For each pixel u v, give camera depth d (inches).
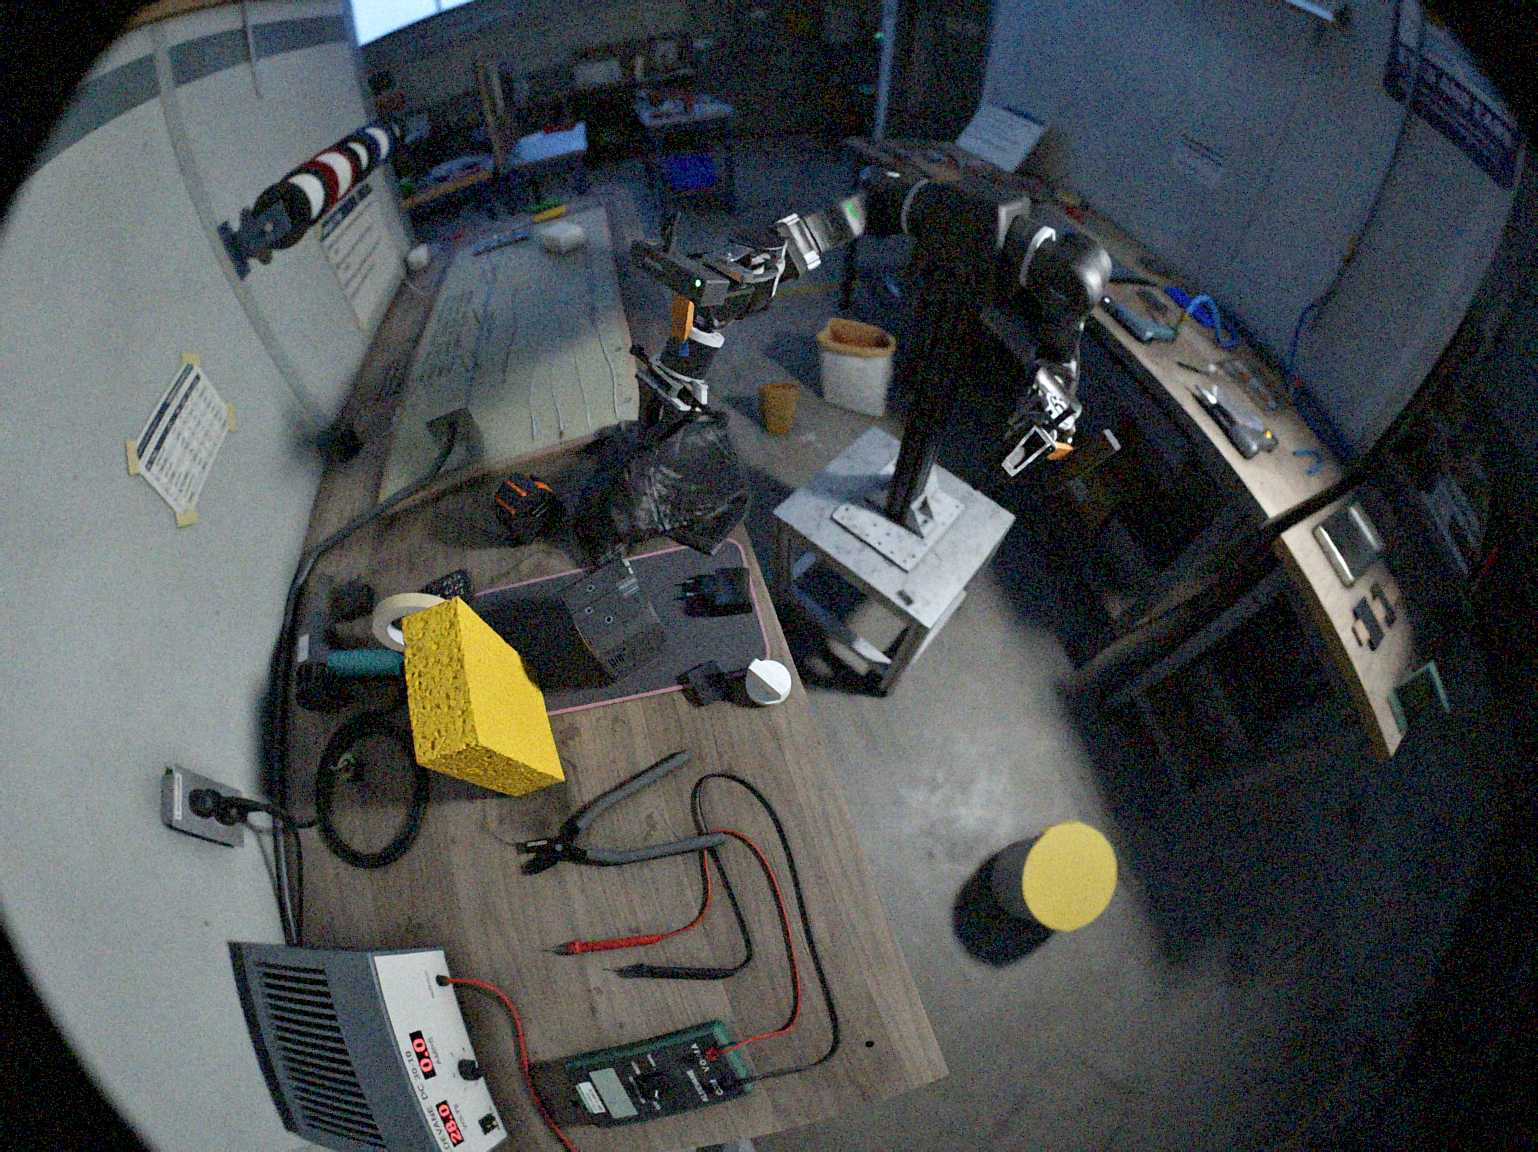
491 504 27.76
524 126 148.55
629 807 19.82
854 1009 15.71
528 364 33.52
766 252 20.56
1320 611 25.58
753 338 93.39
